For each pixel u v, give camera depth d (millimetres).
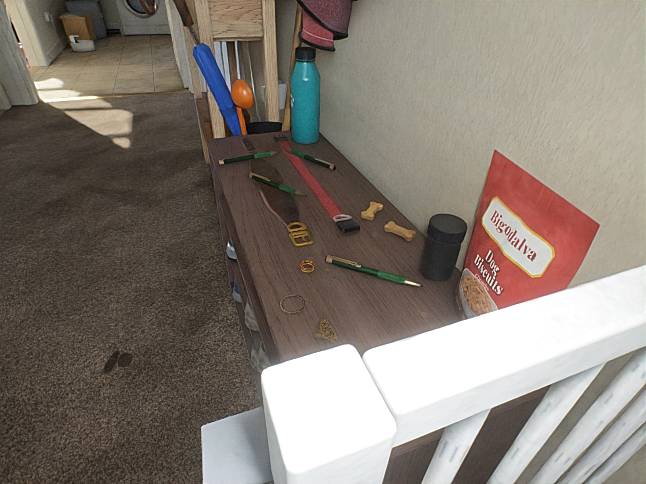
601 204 357
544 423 172
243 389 926
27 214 1525
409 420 96
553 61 375
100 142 2140
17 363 967
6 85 2558
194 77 1701
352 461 88
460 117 512
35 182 1742
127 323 1083
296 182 741
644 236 328
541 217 332
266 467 133
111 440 819
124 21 5016
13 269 1256
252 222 623
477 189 508
